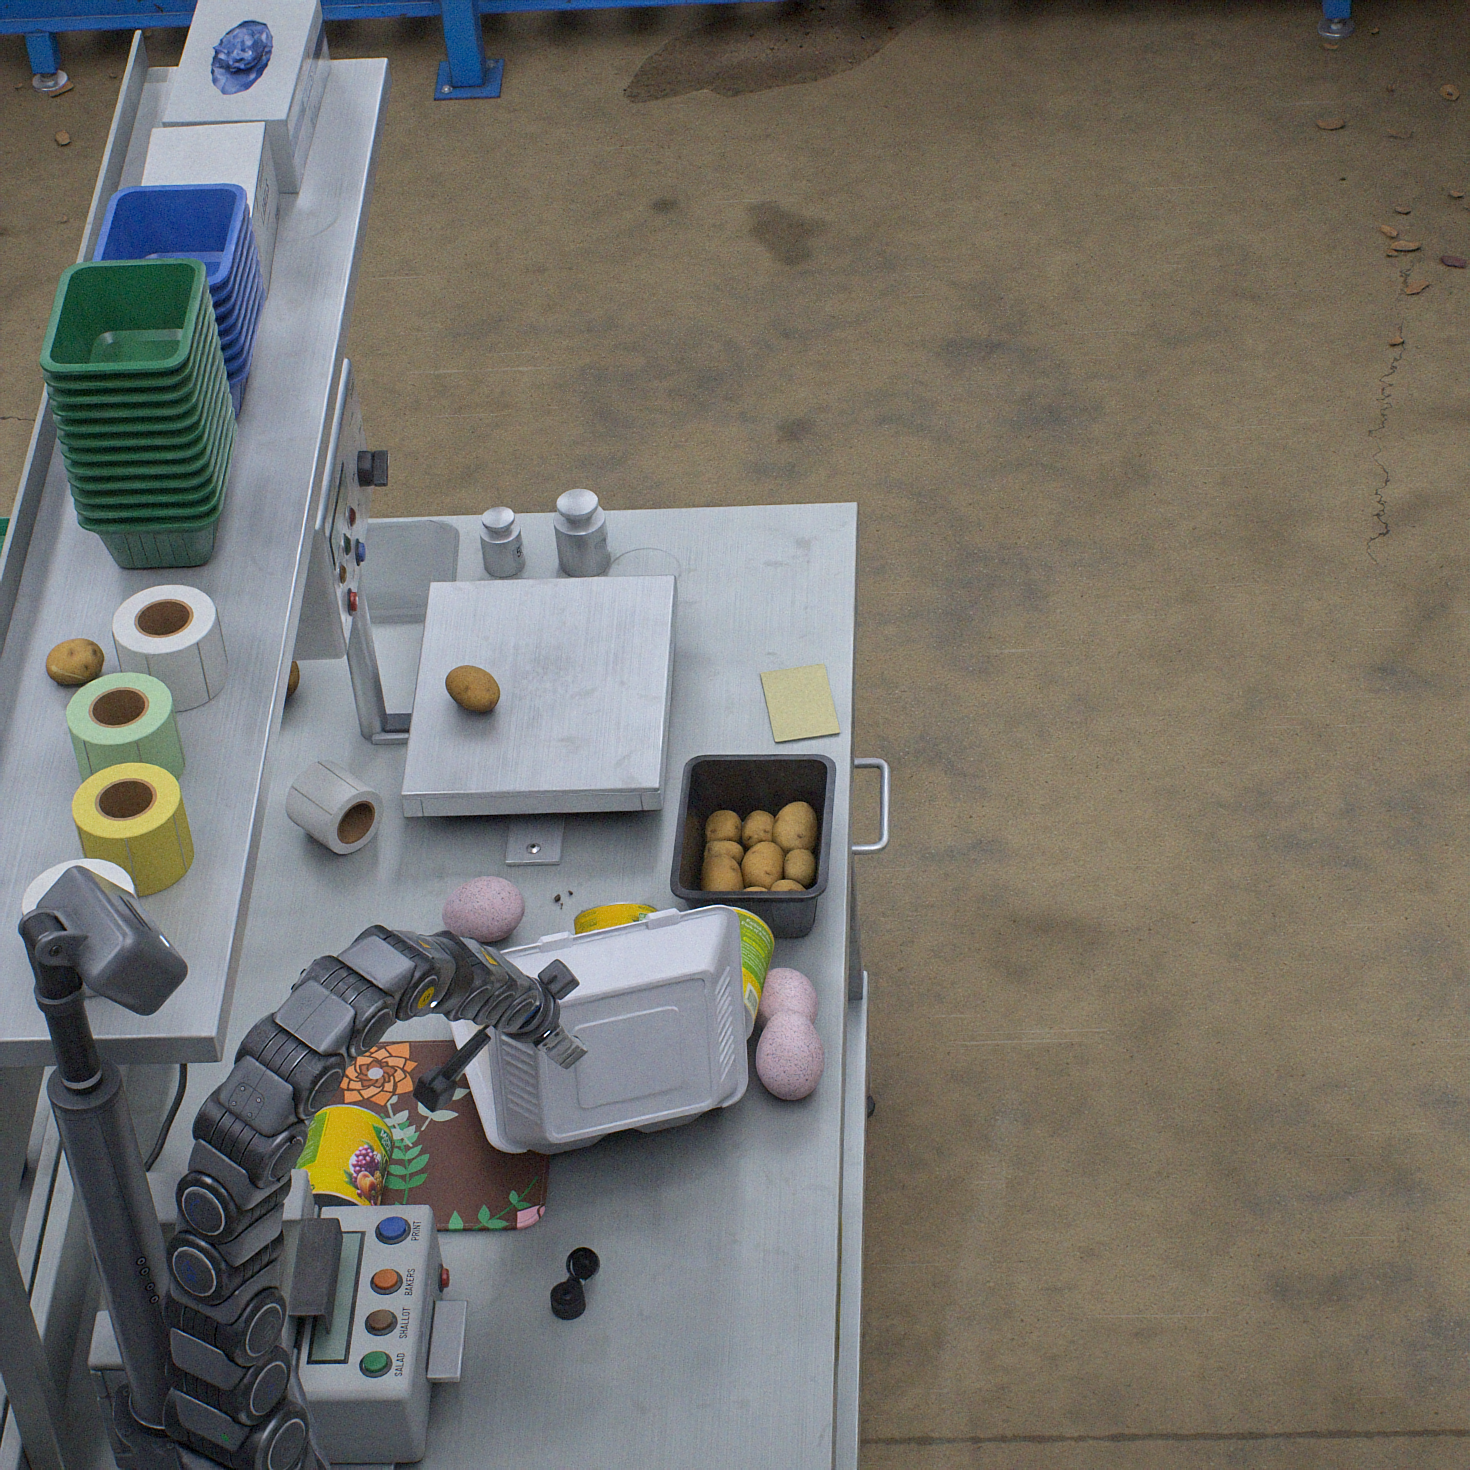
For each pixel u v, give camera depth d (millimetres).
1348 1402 4419
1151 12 6364
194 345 3230
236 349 3413
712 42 6392
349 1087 3683
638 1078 3487
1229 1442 4393
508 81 6362
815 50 6353
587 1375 3433
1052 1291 4559
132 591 3339
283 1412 3042
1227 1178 4658
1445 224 5915
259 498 3412
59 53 6435
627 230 6057
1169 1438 4403
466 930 3779
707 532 4208
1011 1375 4480
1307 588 5371
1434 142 6062
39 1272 3441
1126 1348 4494
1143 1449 4395
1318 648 5286
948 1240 4623
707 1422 3388
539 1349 3457
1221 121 6141
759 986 3626
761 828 3841
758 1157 3592
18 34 6565
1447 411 5611
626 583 4071
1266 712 5207
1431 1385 4427
